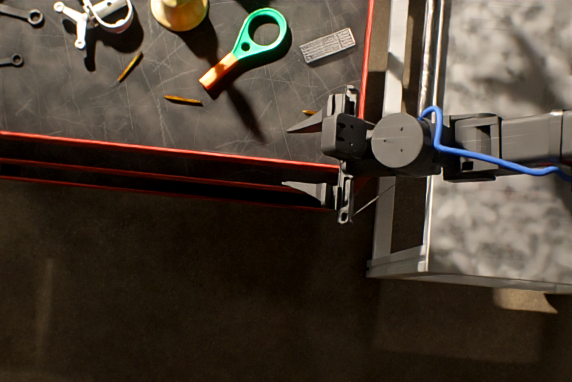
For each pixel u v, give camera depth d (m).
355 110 1.080
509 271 1.217
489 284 1.912
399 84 1.957
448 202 1.225
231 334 2.022
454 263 1.216
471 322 2.039
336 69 1.260
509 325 2.041
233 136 1.245
